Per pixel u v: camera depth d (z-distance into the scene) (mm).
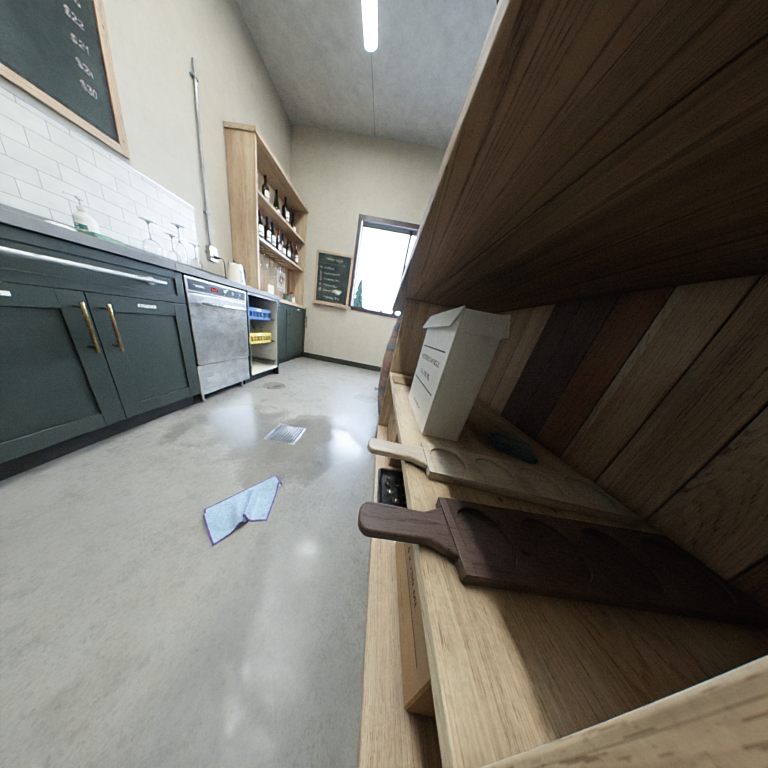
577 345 489
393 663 360
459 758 106
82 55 826
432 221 300
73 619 398
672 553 251
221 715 335
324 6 1371
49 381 652
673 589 201
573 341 501
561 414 497
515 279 462
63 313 648
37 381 627
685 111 121
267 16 1467
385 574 492
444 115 1947
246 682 371
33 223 547
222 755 304
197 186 1448
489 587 189
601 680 143
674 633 178
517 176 195
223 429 1099
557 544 234
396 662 361
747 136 125
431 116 1979
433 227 315
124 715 317
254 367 1960
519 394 652
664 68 106
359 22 1422
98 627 396
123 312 810
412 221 2593
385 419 1242
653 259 280
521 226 270
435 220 296
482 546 215
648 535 268
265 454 973
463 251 376
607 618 181
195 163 1400
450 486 314
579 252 302
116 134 985
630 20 93
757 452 235
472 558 196
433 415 445
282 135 2224
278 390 1785
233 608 461
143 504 642
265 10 1436
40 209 821
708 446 272
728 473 253
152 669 364
